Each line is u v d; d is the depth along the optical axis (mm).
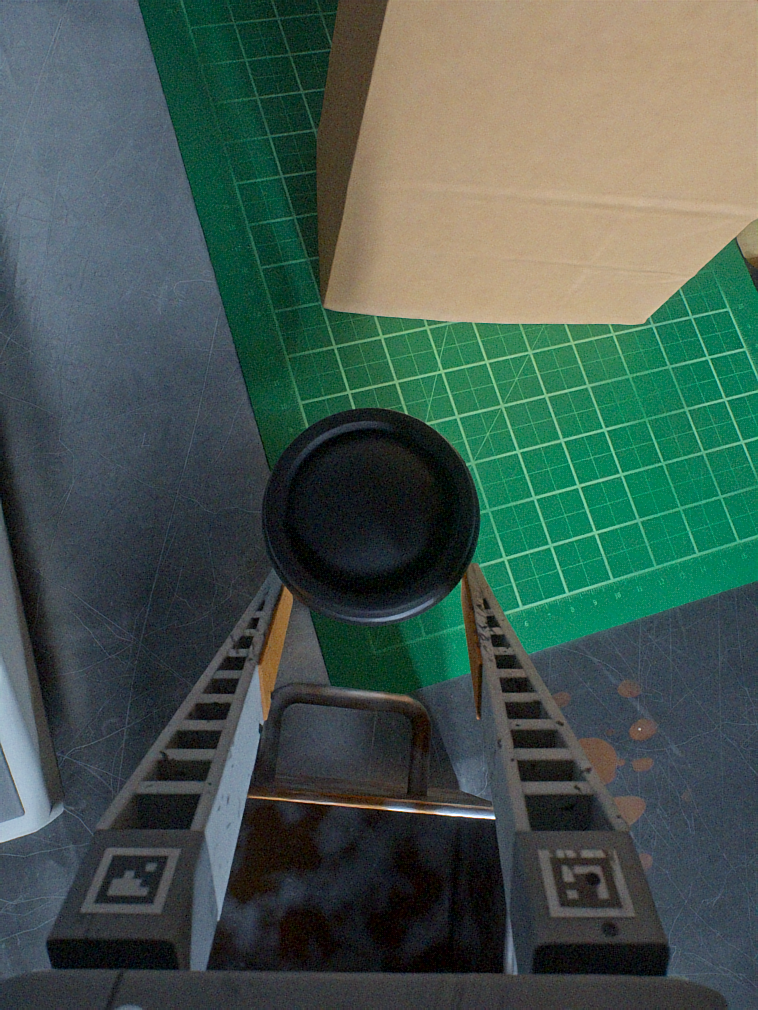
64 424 370
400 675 365
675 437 420
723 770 383
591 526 399
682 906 363
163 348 387
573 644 385
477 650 196
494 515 392
